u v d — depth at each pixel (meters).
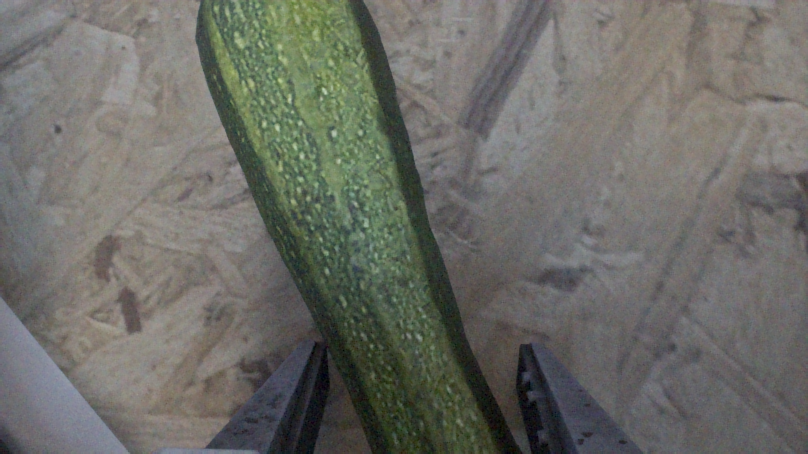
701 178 0.118
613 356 0.110
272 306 0.119
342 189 0.089
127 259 0.125
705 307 0.111
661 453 0.105
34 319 0.123
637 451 0.068
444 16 0.133
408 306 0.089
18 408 0.119
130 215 0.127
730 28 0.126
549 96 0.126
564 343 0.112
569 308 0.113
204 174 0.128
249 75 0.093
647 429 0.106
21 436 0.118
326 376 0.102
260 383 0.115
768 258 0.112
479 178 0.122
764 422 0.105
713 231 0.115
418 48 0.132
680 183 0.118
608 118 0.123
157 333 0.120
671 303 0.112
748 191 0.116
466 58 0.130
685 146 0.120
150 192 0.128
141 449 0.114
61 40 0.141
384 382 0.088
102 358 0.119
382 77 0.101
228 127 0.100
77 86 0.137
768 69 0.123
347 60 0.095
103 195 0.129
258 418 0.076
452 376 0.089
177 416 0.115
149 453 0.113
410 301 0.090
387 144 0.094
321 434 0.111
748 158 0.118
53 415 0.118
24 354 0.122
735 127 0.120
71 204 0.129
